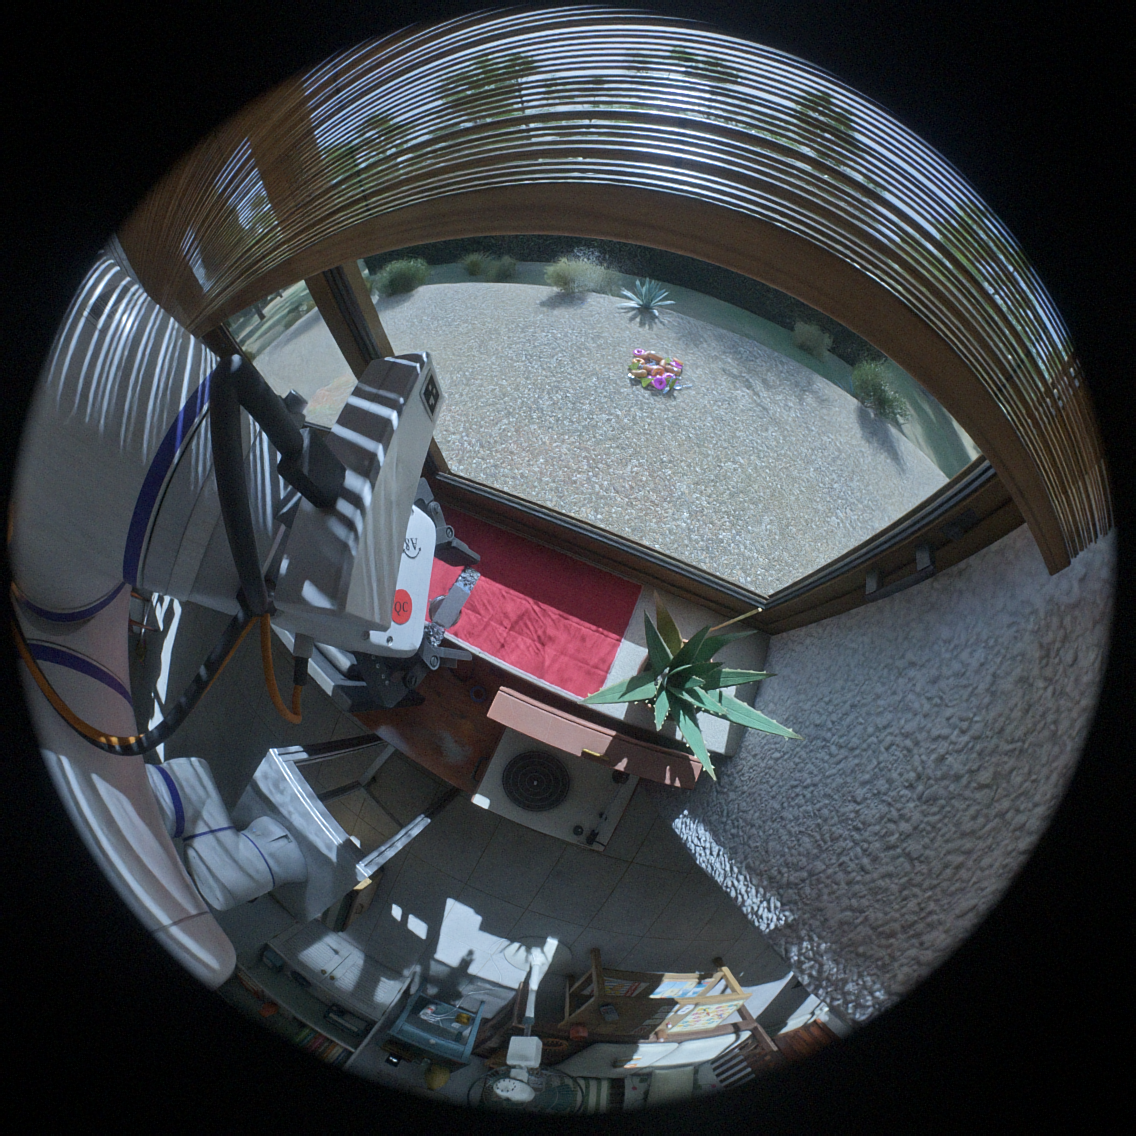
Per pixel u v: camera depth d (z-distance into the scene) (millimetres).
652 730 478
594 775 635
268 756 437
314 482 54
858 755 202
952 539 135
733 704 370
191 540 53
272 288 126
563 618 552
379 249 101
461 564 275
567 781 621
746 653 519
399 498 81
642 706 494
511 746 665
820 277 55
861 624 292
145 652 1245
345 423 73
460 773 701
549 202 71
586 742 436
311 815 396
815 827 195
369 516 66
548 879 984
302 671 116
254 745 1141
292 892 280
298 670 115
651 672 423
